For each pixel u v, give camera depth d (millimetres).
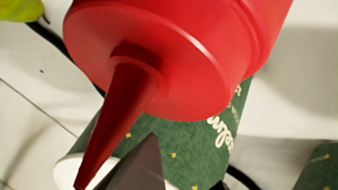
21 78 641
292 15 450
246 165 608
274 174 602
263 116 544
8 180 646
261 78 510
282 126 545
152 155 154
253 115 548
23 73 633
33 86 644
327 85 489
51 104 656
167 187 413
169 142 427
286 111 529
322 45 461
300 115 526
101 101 619
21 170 654
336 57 464
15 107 660
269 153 580
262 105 534
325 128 526
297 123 535
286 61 486
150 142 158
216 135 446
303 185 519
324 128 527
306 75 489
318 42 460
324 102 504
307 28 454
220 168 448
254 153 589
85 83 606
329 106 505
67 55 571
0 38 603
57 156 675
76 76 603
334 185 506
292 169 585
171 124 432
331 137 532
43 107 666
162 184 146
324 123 522
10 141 653
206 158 436
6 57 623
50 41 563
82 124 663
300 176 534
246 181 618
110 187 132
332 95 495
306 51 471
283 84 506
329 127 524
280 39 471
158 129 429
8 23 581
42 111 687
